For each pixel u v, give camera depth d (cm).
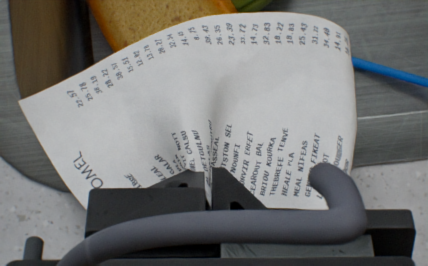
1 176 35.6
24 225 35.5
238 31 36.5
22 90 36.4
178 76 34.8
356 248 28.3
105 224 28.5
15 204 35.6
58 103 35.9
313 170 16.9
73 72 53.0
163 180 32.6
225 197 33.0
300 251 28.2
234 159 35.3
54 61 46.1
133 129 34.9
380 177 35.8
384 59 58.3
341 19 58.4
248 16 36.6
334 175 15.8
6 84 35.6
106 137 35.0
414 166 35.8
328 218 14.8
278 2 58.4
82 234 35.5
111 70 36.2
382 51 58.3
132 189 29.5
